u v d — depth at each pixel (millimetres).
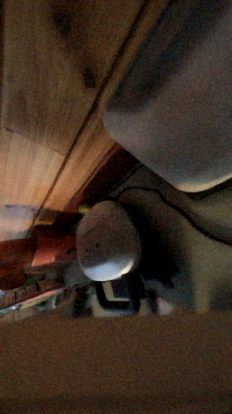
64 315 89
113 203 219
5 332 62
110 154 278
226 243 140
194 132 61
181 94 52
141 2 129
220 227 152
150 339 56
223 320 66
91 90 182
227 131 65
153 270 154
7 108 177
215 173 105
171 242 194
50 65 151
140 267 157
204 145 70
